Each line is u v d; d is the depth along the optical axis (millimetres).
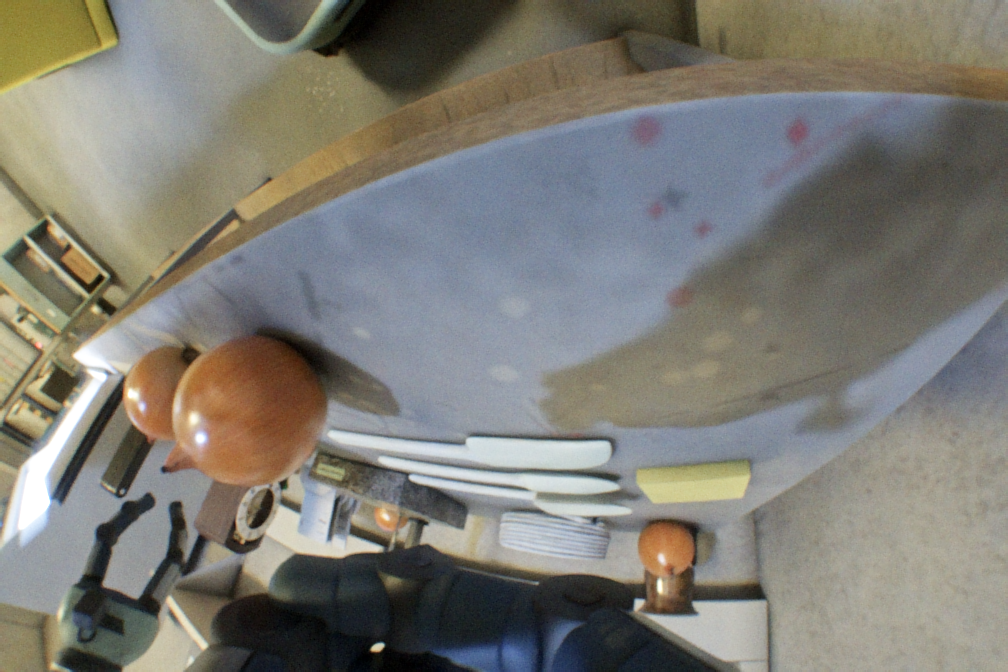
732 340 93
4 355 1131
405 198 76
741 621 362
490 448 195
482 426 187
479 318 108
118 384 499
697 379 113
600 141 57
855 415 115
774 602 345
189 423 99
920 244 50
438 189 72
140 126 859
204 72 711
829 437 136
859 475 219
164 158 992
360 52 690
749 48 325
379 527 732
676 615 329
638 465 201
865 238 55
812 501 301
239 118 854
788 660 259
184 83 734
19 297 1147
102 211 1316
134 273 1865
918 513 137
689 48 239
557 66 519
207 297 134
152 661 533
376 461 355
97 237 1559
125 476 298
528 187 68
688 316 89
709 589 445
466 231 81
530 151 62
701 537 511
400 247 89
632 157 59
